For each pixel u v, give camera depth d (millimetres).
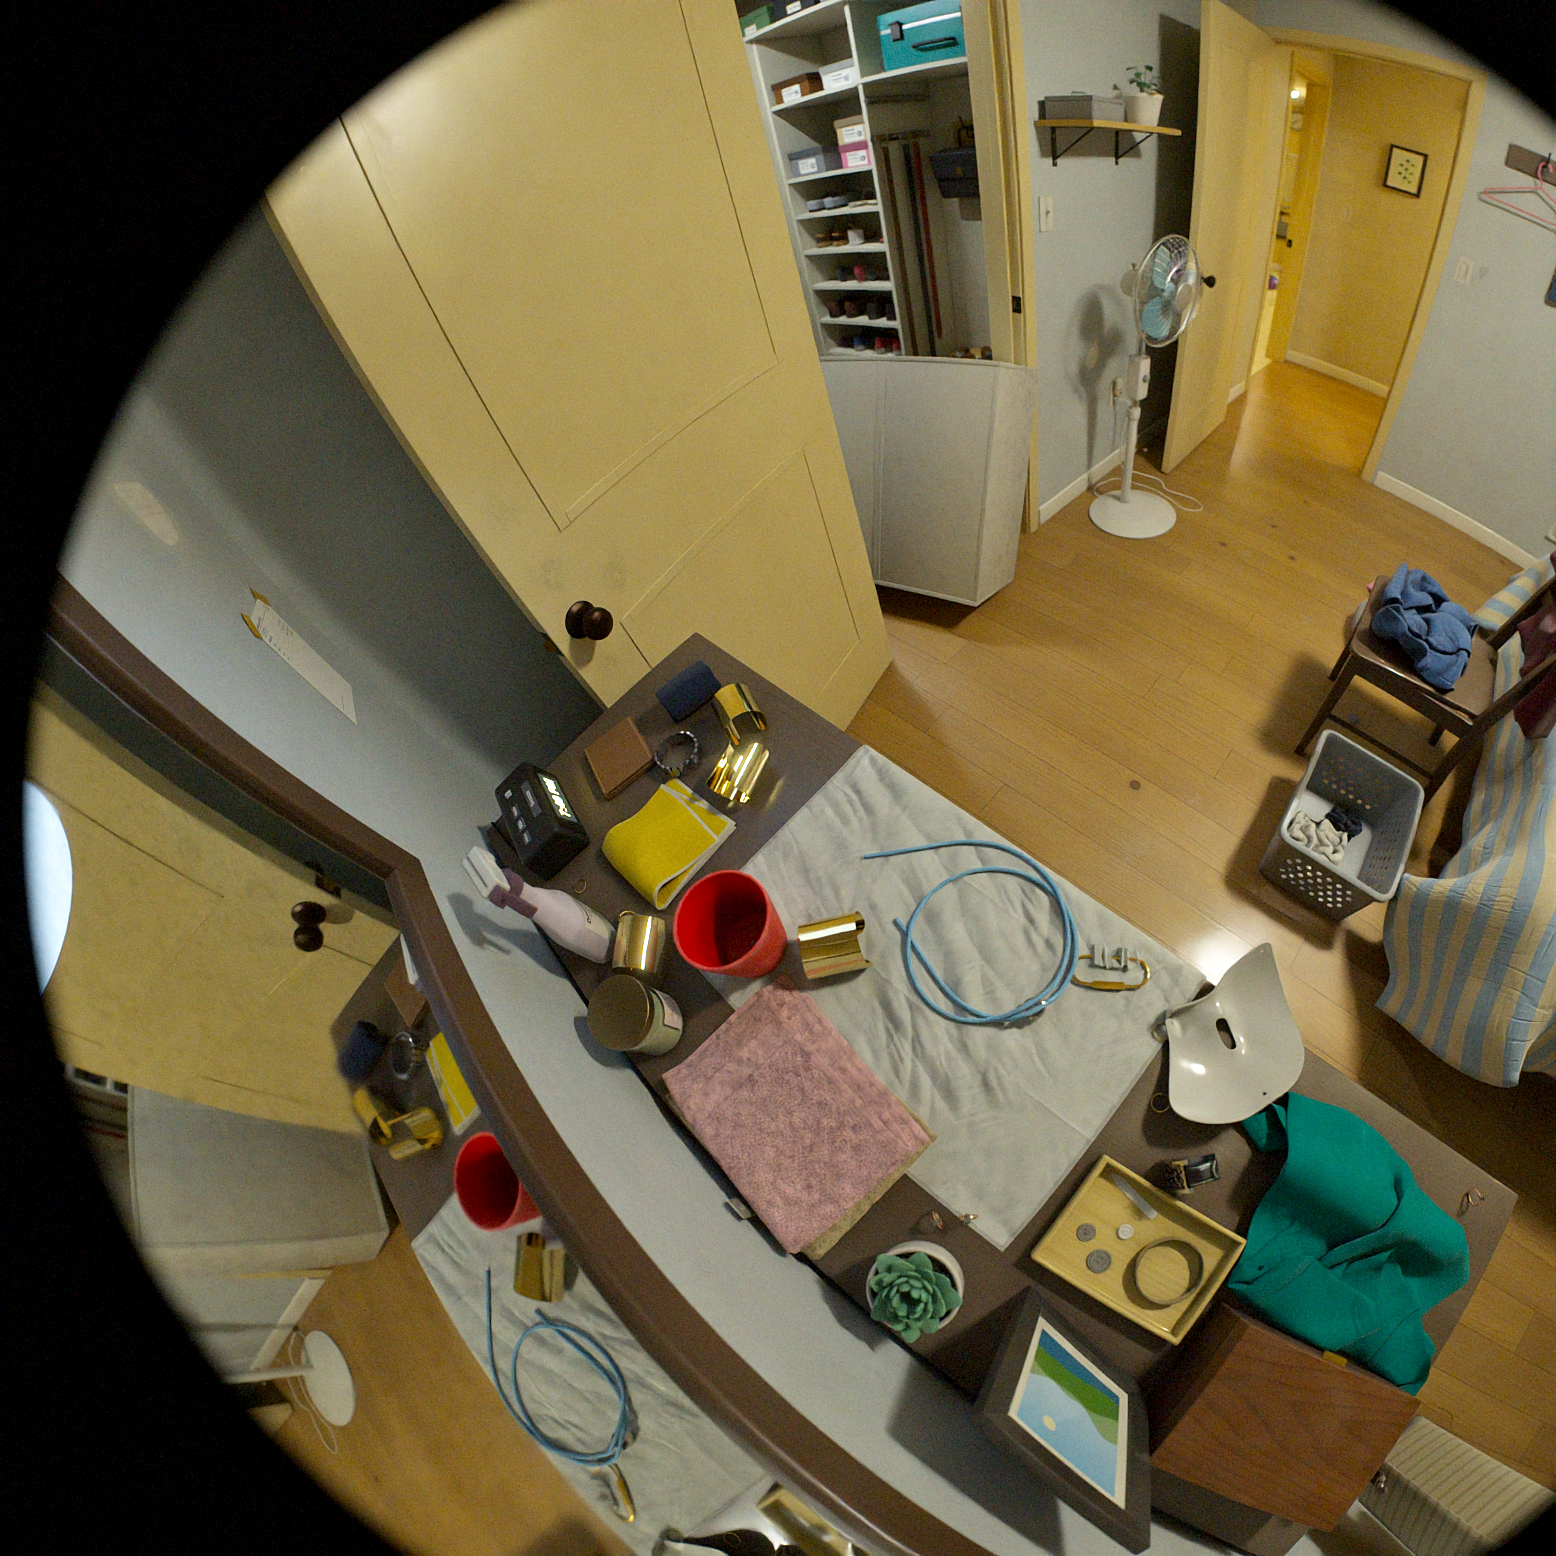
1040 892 641
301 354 380
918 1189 506
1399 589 1204
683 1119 541
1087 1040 560
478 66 222
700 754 778
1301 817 1452
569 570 776
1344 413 2741
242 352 303
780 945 604
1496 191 898
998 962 610
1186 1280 429
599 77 349
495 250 420
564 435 663
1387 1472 320
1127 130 1071
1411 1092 1119
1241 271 1835
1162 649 1860
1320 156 1818
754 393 955
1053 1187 494
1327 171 1924
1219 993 547
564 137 382
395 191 265
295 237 205
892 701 1859
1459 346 1520
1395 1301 363
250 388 344
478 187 344
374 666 738
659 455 836
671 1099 553
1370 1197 396
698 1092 539
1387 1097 1127
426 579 748
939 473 1626
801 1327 368
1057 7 677
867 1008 599
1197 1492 311
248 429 374
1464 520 2079
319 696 501
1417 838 1438
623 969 629
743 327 849
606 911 685
